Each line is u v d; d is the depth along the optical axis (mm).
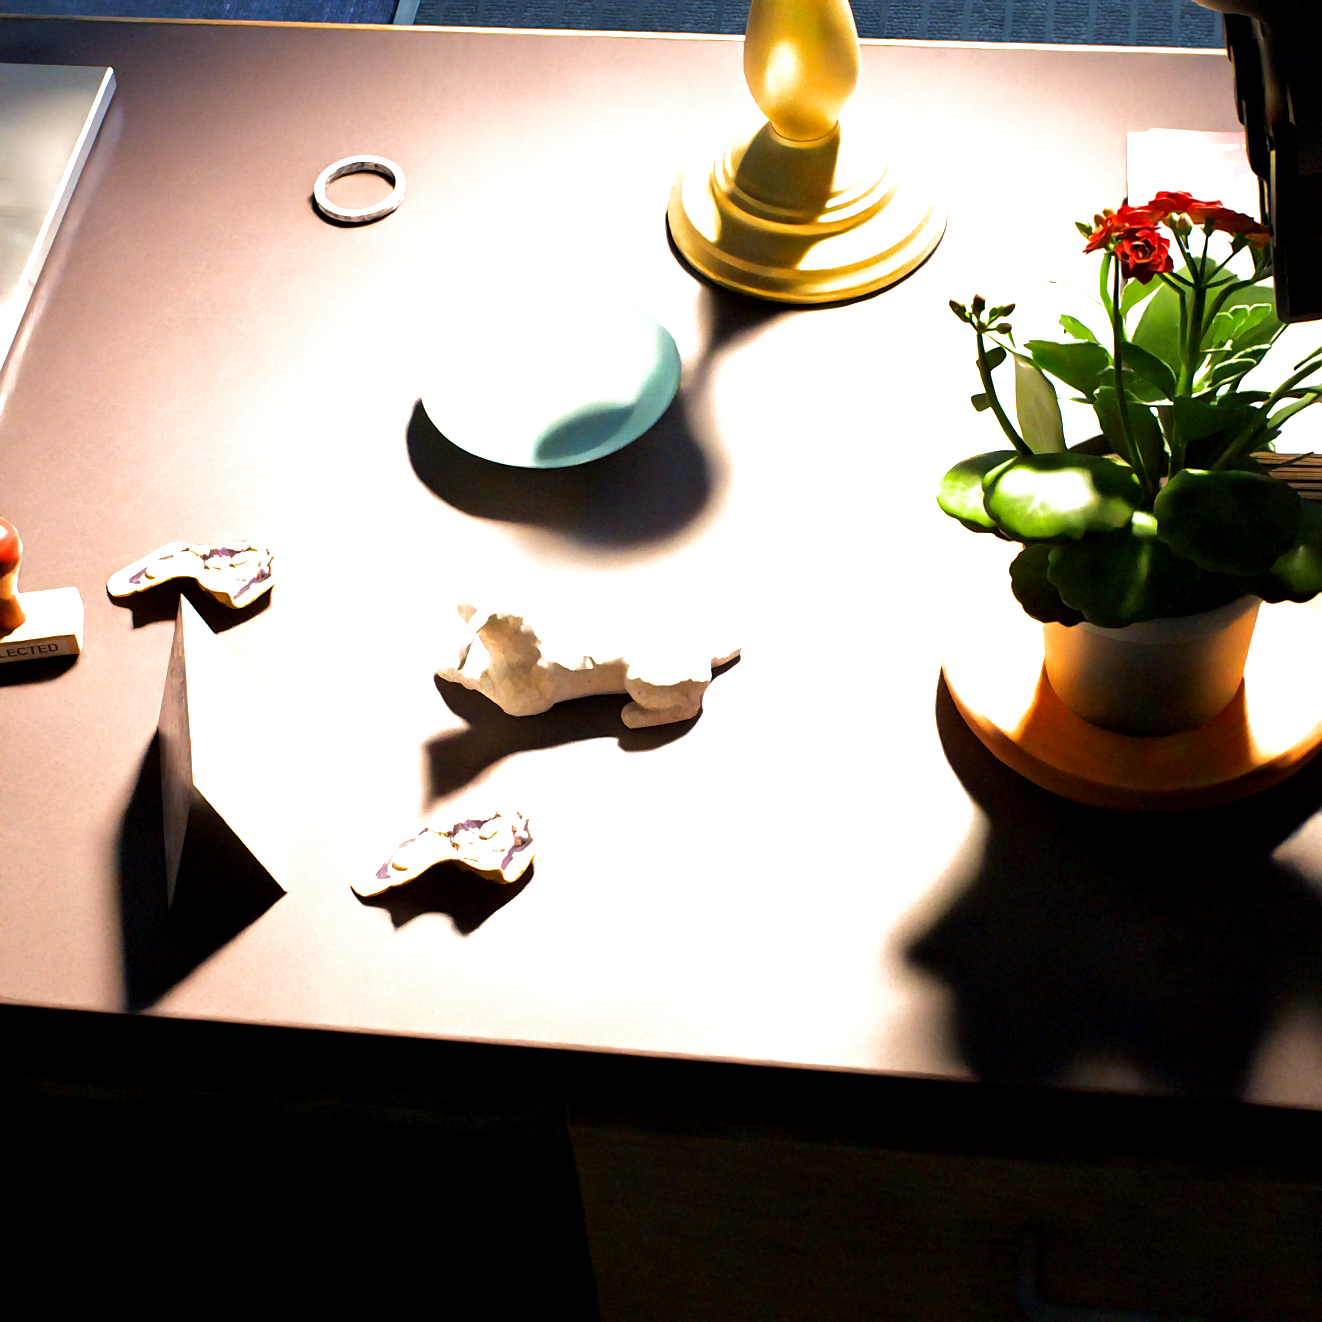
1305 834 1226
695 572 1343
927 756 1267
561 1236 2174
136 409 1438
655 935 1219
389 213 1514
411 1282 2160
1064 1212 1212
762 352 1430
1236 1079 1155
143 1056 1235
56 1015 1222
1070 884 1220
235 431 1423
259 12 3118
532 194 1515
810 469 1378
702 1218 1256
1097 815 1241
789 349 1429
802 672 1302
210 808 1279
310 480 1398
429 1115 2025
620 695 1301
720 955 1211
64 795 1290
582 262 1480
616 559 1352
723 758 1275
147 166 1552
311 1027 1204
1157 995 1182
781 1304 1298
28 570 1376
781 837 1246
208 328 1470
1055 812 1243
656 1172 1234
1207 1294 1242
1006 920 1211
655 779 1270
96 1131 2262
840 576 1335
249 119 1570
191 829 1272
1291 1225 1195
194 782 1191
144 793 1287
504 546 1362
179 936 1237
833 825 1248
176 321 1475
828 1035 1182
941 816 1246
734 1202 1243
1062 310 1432
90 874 1261
